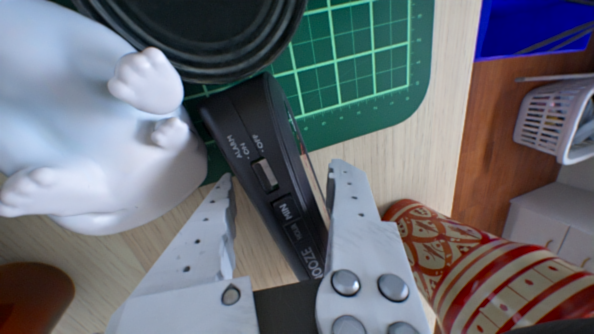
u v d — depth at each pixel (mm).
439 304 133
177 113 86
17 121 62
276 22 92
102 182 69
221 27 88
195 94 121
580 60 1232
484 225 1592
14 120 62
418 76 154
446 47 154
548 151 1169
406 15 136
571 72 1248
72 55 63
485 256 123
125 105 73
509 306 103
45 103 64
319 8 121
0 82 60
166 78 57
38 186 54
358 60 138
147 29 82
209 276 61
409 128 172
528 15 762
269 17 91
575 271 105
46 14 61
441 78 162
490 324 106
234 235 95
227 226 85
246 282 53
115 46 63
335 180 98
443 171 200
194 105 123
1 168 58
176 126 73
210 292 51
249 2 88
